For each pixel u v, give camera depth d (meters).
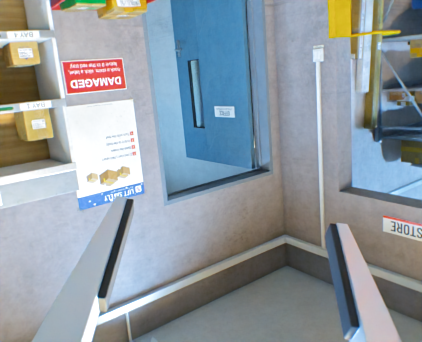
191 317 2.937
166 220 2.784
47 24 1.866
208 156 3.867
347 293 0.104
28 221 2.262
